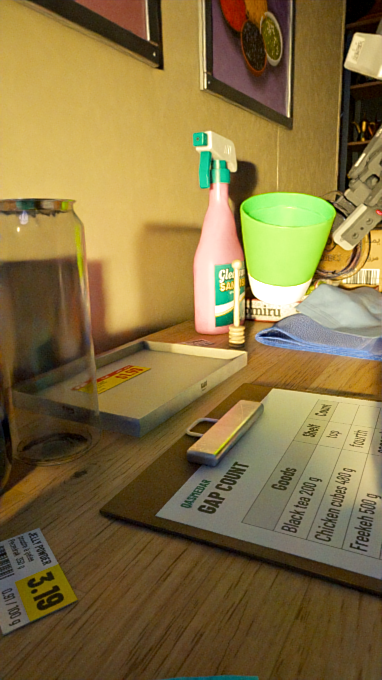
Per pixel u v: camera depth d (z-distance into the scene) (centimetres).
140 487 28.4
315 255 41.3
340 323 66.1
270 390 44.0
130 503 26.8
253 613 19.6
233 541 23.4
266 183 109.8
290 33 111.4
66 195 55.7
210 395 44.1
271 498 26.9
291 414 38.3
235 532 24.0
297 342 59.1
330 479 28.6
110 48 60.1
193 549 23.4
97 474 30.7
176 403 40.1
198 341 63.9
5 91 47.4
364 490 27.4
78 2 53.9
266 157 108.3
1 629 19.1
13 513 26.9
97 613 19.8
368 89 443.6
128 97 63.9
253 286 45.0
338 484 28.1
